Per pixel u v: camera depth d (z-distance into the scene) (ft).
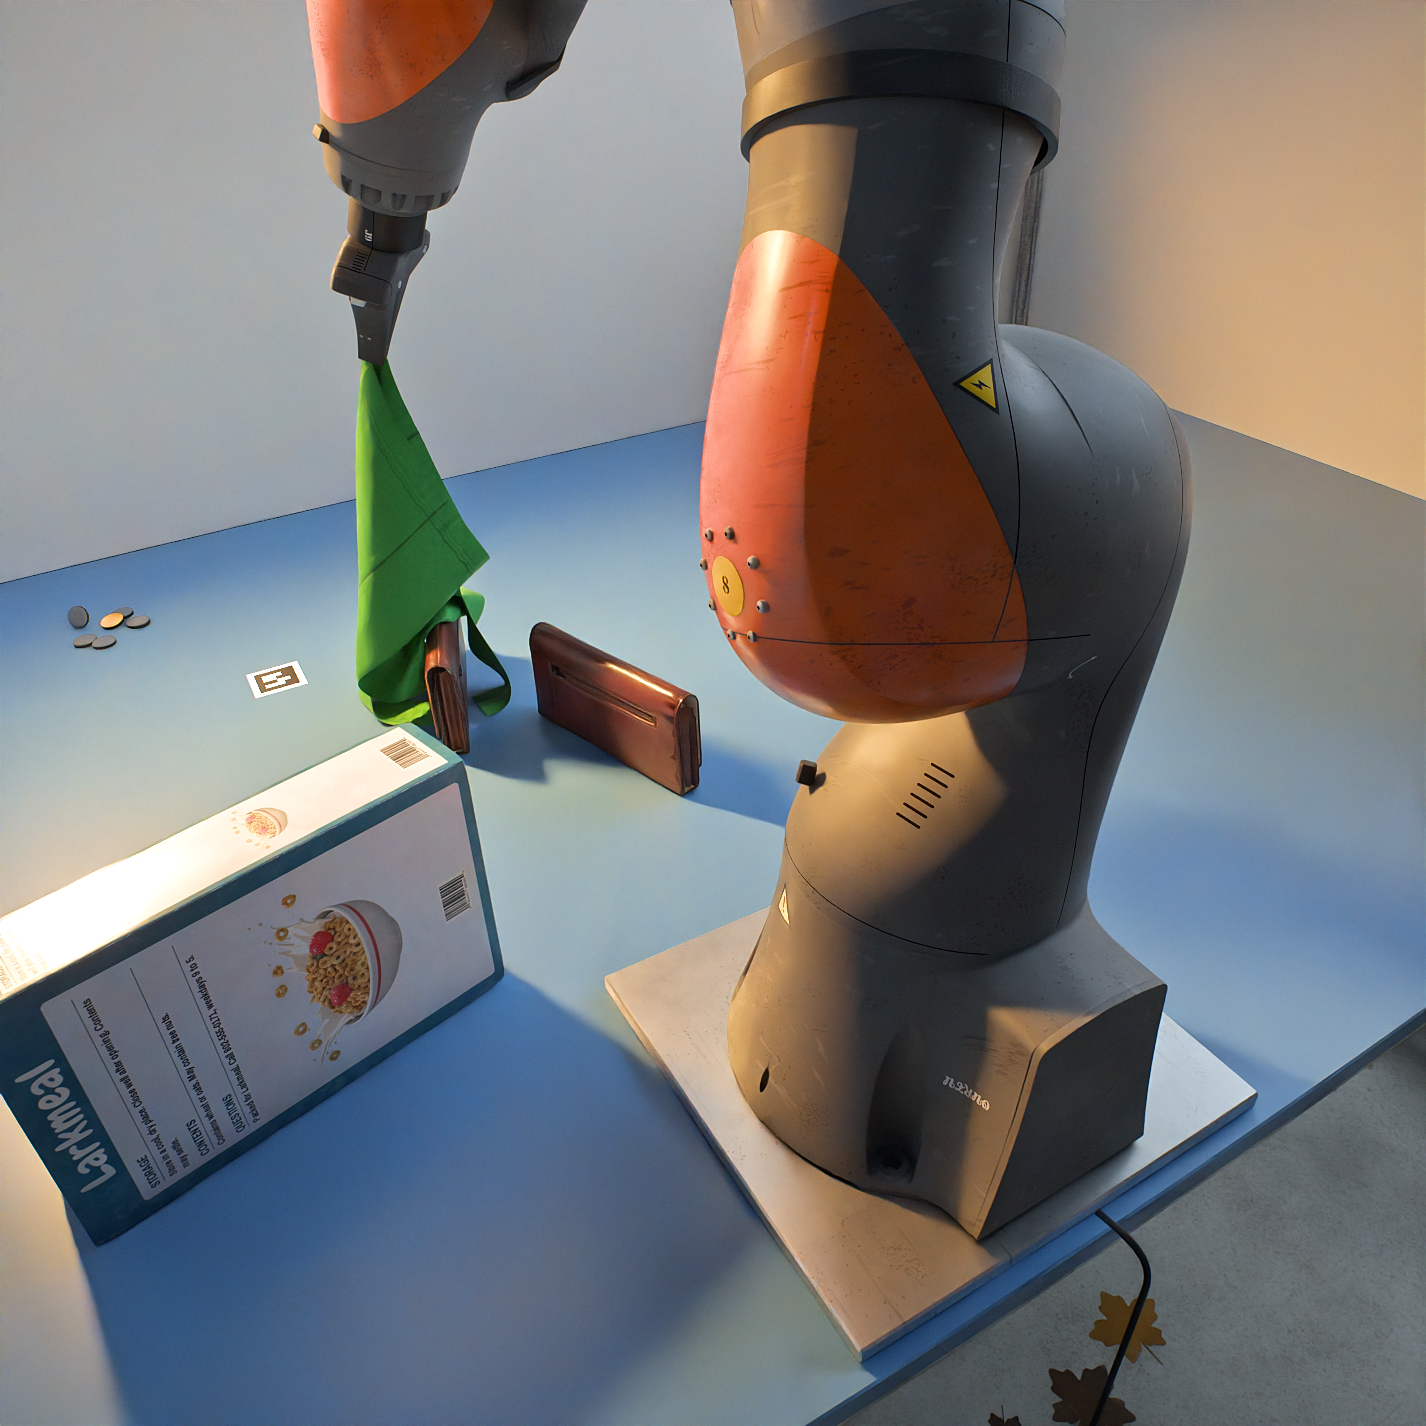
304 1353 1.881
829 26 1.369
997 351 1.435
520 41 2.401
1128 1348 4.062
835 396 1.400
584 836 3.026
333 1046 2.281
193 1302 1.958
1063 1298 4.237
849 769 1.984
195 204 4.177
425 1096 2.331
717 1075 2.306
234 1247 2.048
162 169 4.066
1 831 3.106
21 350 4.110
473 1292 1.971
